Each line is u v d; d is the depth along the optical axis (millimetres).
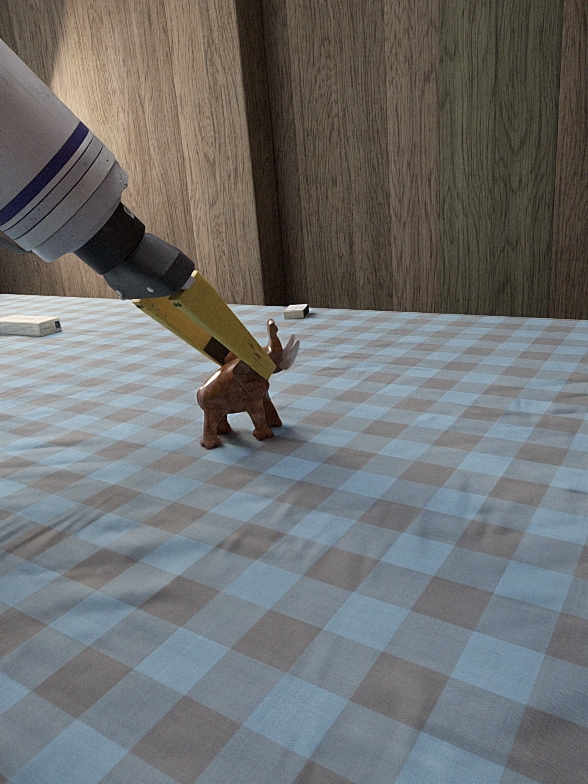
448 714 276
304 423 621
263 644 327
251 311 1197
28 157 409
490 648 311
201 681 306
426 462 516
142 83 1415
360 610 347
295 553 405
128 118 1468
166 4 1320
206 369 837
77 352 993
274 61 1239
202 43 1205
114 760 268
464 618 334
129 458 574
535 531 406
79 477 544
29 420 699
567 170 1035
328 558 397
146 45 1379
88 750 274
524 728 266
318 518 445
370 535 418
